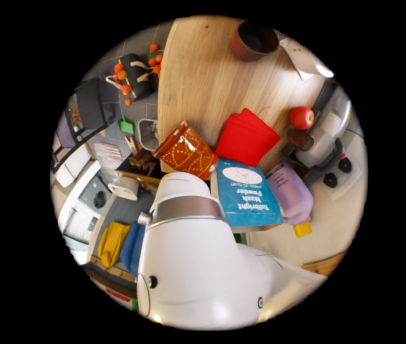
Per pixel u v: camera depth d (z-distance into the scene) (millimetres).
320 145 185
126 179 1082
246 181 284
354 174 111
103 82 541
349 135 131
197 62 146
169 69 153
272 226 239
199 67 155
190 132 199
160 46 444
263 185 287
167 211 59
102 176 1815
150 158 1251
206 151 234
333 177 179
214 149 320
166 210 60
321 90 134
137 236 866
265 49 96
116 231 806
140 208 1160
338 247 107
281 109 212
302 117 171
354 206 103
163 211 60
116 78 545
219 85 186
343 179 151
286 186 297
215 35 96
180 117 243
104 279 345
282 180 319
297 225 226
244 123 246
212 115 240
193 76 170
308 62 71
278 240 373
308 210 217
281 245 346
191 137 200
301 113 169
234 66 151
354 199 109
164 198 71
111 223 847
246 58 120
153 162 1376
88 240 1438
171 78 170
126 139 1130
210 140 296
